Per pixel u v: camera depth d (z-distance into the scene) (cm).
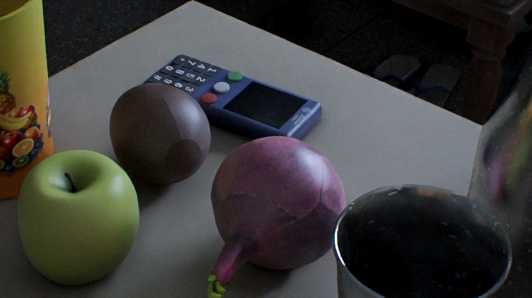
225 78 62.5
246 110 59.4
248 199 45.9
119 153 53.1
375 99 63.2
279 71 65.8
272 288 48.8
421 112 62.0
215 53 67.6
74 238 45.5
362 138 59.6
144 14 222.0
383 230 40.7
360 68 204.0
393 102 62.9
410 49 210.9
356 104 62.6
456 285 41.1
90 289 48.5
